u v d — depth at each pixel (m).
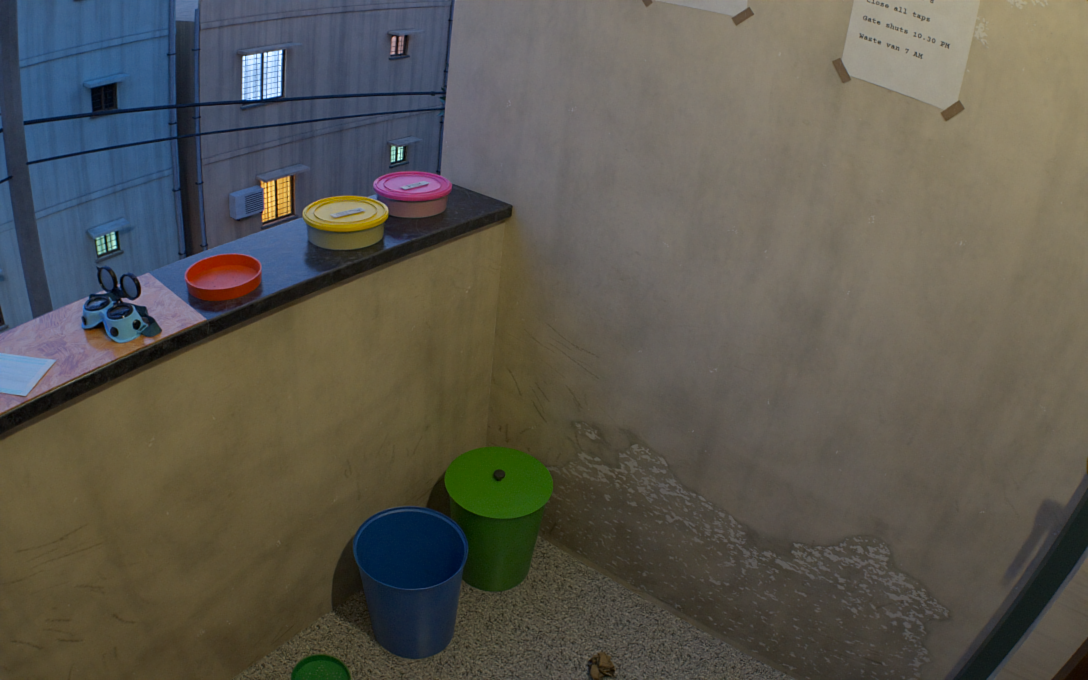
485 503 1.641
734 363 1.417
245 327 1.144
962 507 1.204
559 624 1.720
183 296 1.103
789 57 1.121
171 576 1.175
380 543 1.605
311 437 1.384
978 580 1.223
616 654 1.654
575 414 1.727
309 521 1.470
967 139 0.986
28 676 0.918
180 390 1.070
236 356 1.149
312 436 1.386
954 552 1.242
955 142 1.001
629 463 1.680
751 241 1.300
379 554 1.615
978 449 1.150
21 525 0.859
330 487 1.490
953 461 1.190
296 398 1.310
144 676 1.176
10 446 0.813
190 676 1.295
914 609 1.338
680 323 1.461
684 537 1.660
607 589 1.838
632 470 1.682
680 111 1.286
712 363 1.448
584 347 1.636
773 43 1.127
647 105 1.322
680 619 1.767
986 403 1.115
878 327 1.204
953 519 1.223
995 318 1.058
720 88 1.221
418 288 1.487
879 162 1.097
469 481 1.698
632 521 1.744
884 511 1.316
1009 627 1.081
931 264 1.102
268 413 1.262
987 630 1.238
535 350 1.729
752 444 1.457
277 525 1.388
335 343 1.345
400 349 1.516
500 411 1.883
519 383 1.803
